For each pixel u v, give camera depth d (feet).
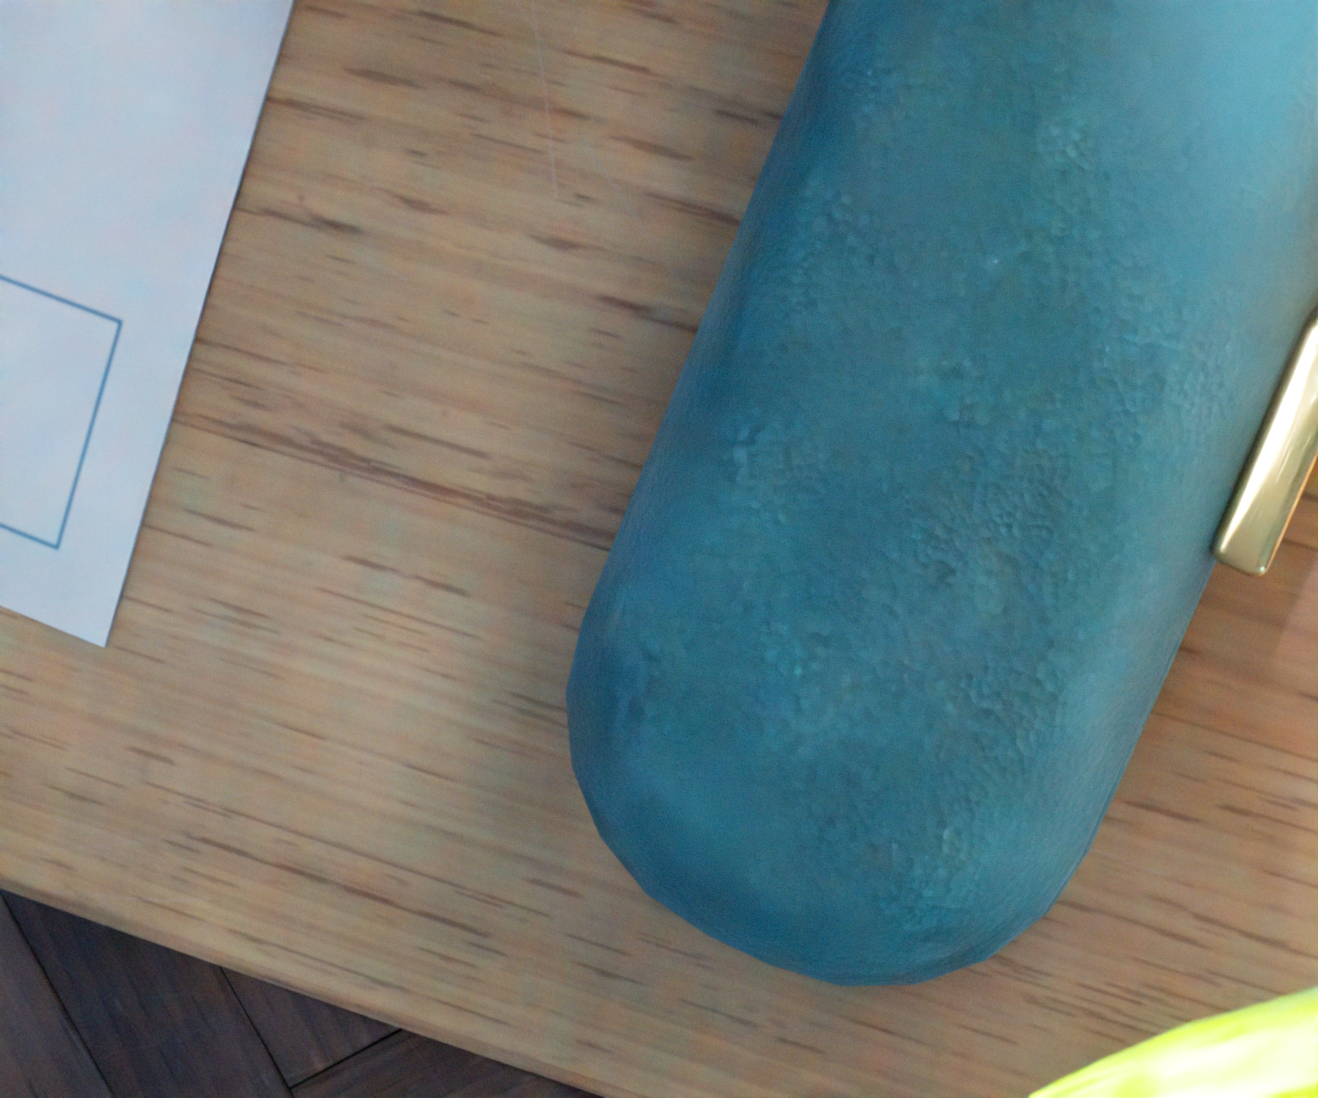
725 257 1.370
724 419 1.237
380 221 1.409
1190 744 1.341
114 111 1.434
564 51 1.378
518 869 1.427
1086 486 1.199
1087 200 1.186
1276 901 1.339
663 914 1.411
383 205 1.408
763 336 1.229
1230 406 1.205
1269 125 1.168
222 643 1.452
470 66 1.390
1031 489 1.204
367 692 1.436
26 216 1.451
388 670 1.432
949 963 1.281
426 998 1.446
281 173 1.419
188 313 1.435
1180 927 1.351
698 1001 1.411
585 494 1.398
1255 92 1.165
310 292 1.421
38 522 1.467
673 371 1.382
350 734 1.440
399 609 1.427
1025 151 1.190
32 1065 4.291
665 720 1.253
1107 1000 1.363
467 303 1.403
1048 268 1.193
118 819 1.476
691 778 1.252
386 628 1.430
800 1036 1.401
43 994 4.273
